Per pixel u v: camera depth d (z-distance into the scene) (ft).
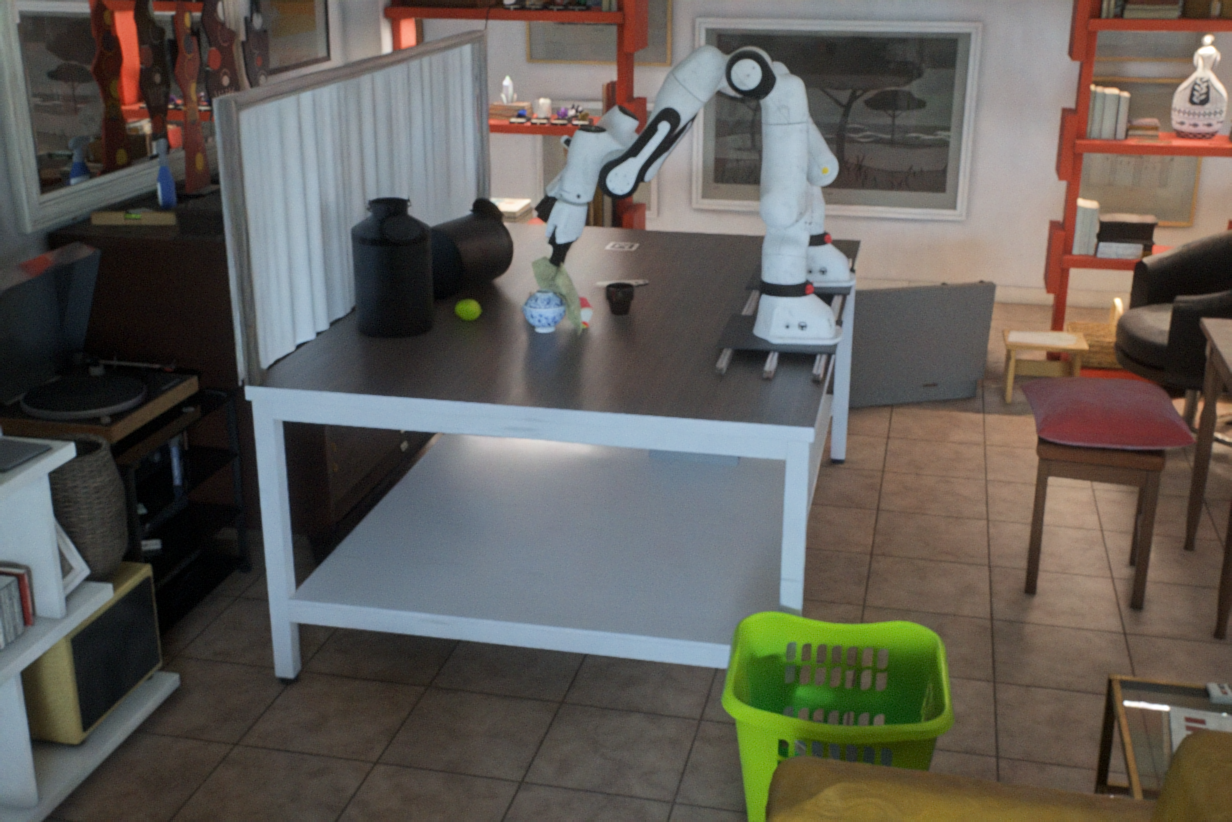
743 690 9.943
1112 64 21.468
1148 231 18.175
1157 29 17.227
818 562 13.869
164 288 13.028
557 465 14.141
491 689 11.615
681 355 11.604
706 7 22.491
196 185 14.707
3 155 12.530
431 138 14.624
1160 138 18.090
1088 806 7.418
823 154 12.913
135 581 11.027
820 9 22.125
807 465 10.131
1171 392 18.731
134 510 11.616
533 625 11.020
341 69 11.951
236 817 10.002
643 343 11.917
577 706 11.373
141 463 12.434
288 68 17.480
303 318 11.896
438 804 10.142
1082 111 17.937
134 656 11.050
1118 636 12.504
